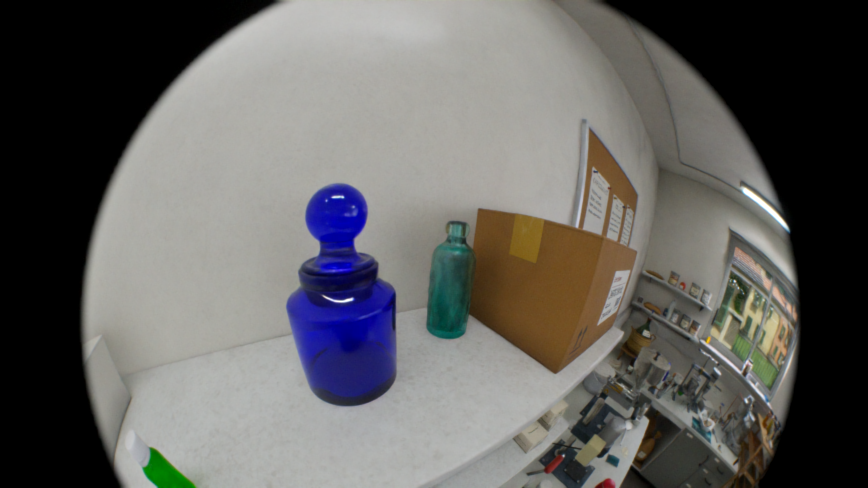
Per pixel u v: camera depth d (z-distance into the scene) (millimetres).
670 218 1279
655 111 434
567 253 231
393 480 147
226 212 174
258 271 238
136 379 98
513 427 203
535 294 284
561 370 288
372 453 166
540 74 267
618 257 250
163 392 124
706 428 777
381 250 330
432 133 271
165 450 70
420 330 351
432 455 172
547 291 267
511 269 310
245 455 126
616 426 648
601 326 340
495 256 329
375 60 155
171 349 171
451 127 278
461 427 201
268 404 185
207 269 186
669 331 1532
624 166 656
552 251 247
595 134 435
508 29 159
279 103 135
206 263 182
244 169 161
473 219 392
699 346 1214
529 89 286
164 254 125
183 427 109
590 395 1374
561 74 281
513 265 305
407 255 359
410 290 393
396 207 309
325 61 123
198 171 114
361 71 161
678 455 951
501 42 187
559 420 596
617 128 509
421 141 271
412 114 239
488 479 435
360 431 184
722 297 915
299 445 156
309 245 266
